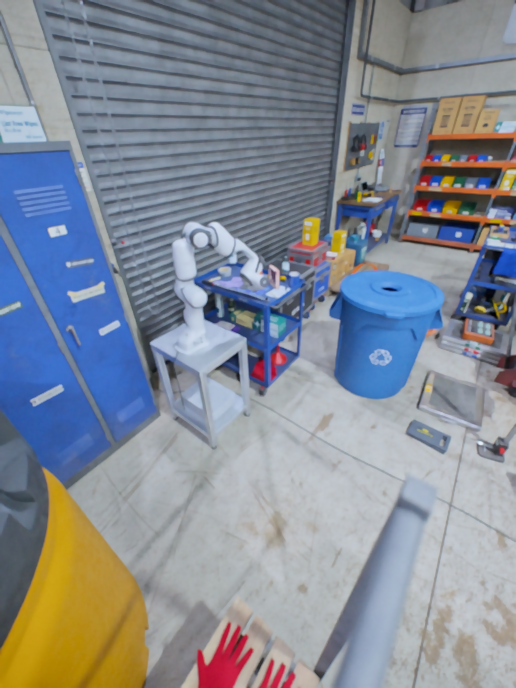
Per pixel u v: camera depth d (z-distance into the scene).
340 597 1.383
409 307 1.871
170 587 1.433
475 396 2.314
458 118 4.445
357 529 1.614
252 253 1.709
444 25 4.359
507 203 4.850
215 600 1.387
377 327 1.990
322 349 2.955
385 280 2.201
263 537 1.596
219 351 1.769
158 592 1.418
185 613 1.353
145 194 2.150
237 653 0.928
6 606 0.566
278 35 2.673
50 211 1.297
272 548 1.552
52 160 1.247
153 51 1.886
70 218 1.369
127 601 1.131
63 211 1.338
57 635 0.698
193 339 1.754
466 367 2.670
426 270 4.510
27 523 0.662
